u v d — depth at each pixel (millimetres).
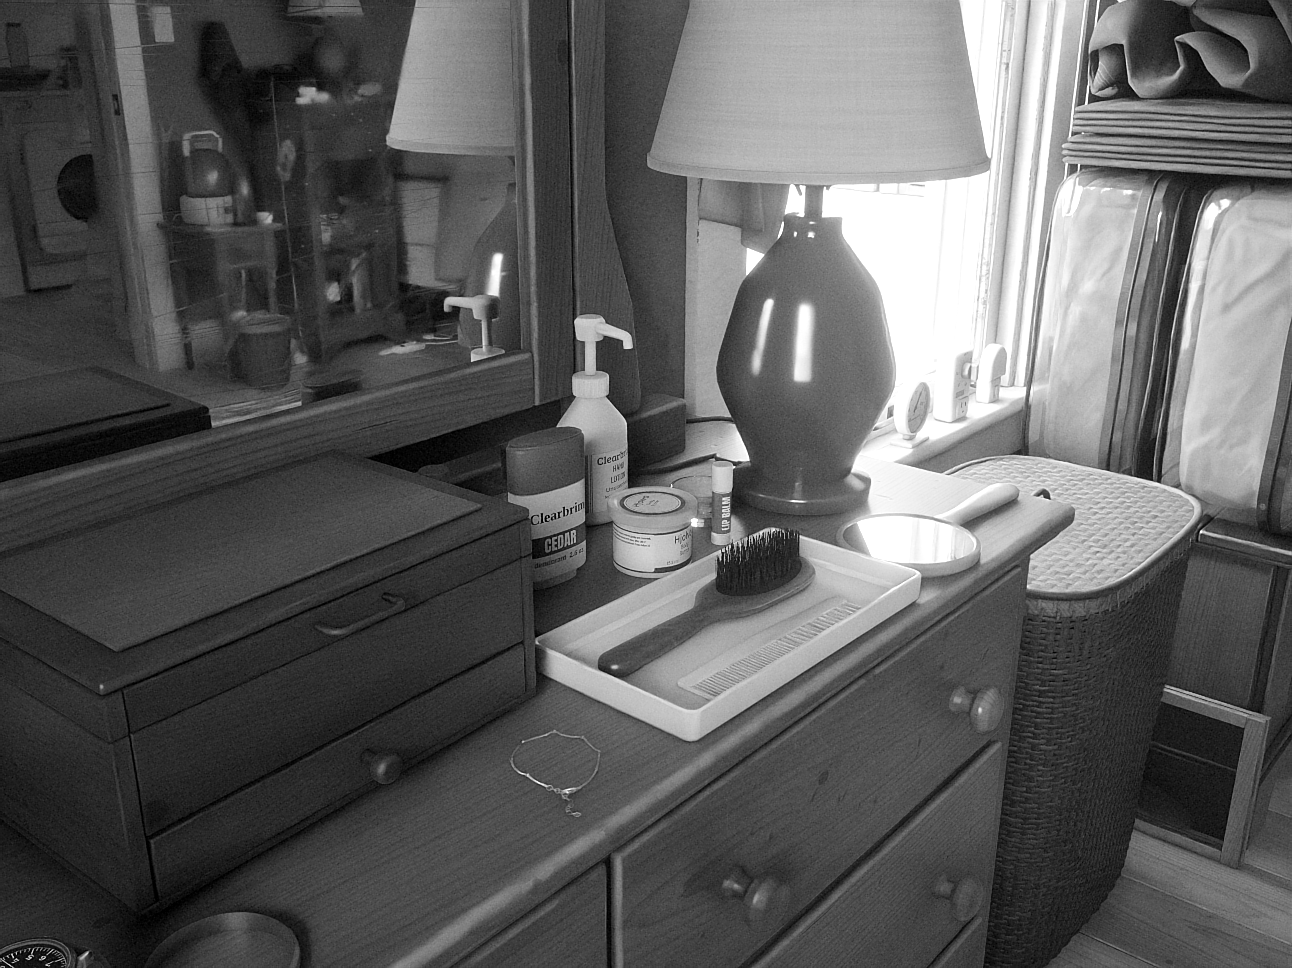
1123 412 1889
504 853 644
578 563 961
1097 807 1628
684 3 1302
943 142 935
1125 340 1859
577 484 939
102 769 561
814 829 900
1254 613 1852
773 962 897
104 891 597
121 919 597
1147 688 1668
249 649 597
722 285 1431
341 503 735
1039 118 2018
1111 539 1585
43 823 622
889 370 1060
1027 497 1130
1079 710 1505
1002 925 1624
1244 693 1893
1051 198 2075
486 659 739
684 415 1234
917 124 922
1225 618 1882
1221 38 1721
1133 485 1772
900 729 976
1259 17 1663
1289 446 1740
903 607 908
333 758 654
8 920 597
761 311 1040
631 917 740
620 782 705
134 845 570
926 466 1940
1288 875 1888
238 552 666
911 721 989
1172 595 1650
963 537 1016
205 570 644
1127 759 1686
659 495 990
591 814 676
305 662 626
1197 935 1763
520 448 900
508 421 1240
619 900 728
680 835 762
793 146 914
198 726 584
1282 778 2130
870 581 949
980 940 1264
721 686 793
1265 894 1847
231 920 588
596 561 995
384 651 668
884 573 942
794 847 882
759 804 829
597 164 1071
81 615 595
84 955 495
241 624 593
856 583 947
